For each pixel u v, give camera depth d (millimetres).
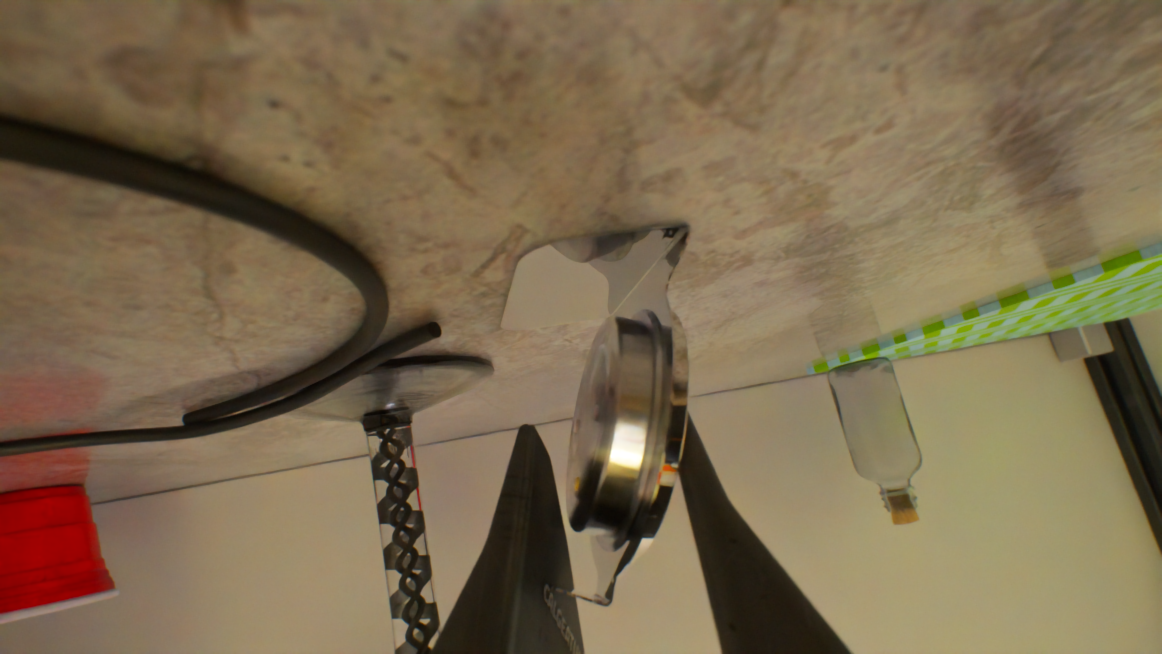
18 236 77
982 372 542
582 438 136
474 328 160
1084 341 545
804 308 224
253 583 361
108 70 55
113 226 79
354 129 70
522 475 125
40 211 73
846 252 163
